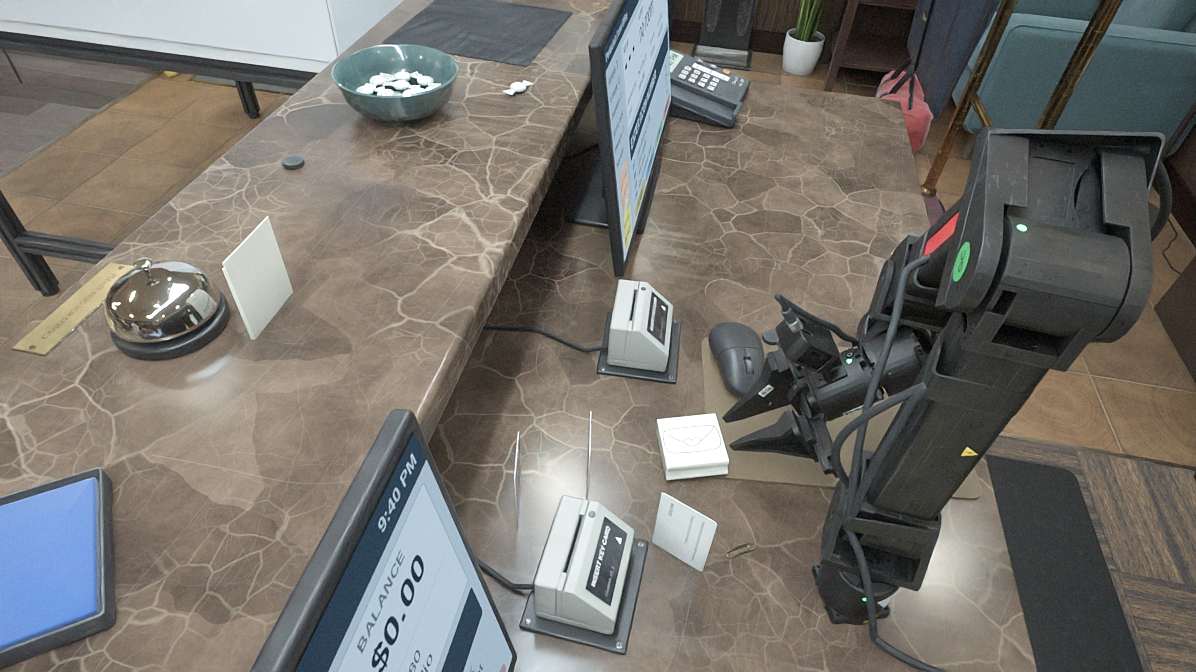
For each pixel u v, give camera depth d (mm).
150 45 1492
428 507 381
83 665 384
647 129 1009
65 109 3006
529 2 1133
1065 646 1537
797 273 986
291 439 498
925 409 467
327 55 1426
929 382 445
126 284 532
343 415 516
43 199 2536
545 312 903
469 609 449
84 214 2485
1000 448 1930
